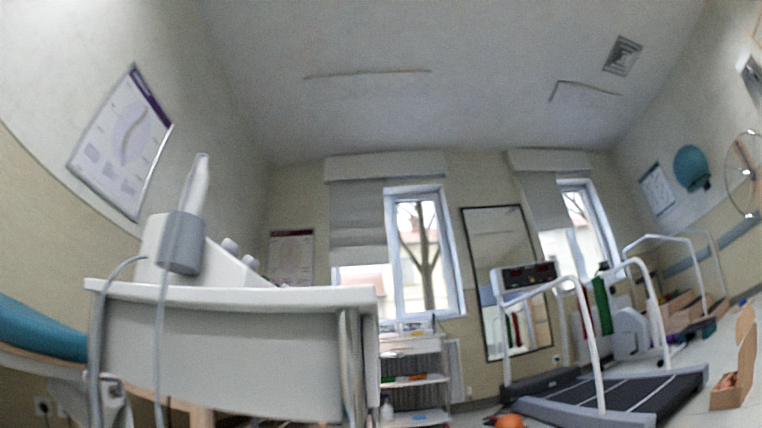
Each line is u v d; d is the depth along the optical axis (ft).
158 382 0.644
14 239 1.174
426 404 6.655
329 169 10.605
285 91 8.007
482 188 10.359
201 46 5.447
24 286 1.249
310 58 7.035
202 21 5.226
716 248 4.455
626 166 10.006
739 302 2.530
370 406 0.798
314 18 5.904
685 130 5.729
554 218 9.545
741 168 2.922
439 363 6.719
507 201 10.050
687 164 5.135
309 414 0.748
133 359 0.794
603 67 6.629
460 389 6.920
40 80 1.315
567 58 6.688
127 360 0.788
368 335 0.919
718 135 3.906
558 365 6.938
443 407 6.828
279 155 10.785
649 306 5.069
